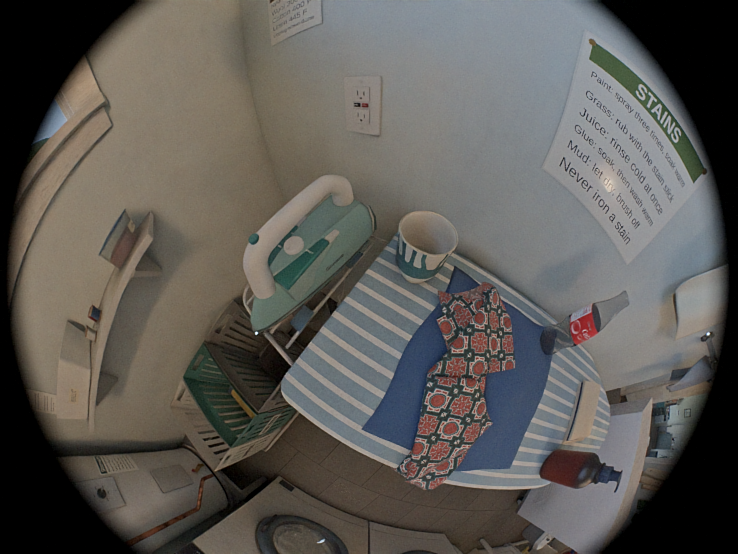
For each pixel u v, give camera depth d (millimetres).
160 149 141
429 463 153
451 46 71
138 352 217
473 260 356
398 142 256
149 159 126
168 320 356
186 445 343
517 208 214
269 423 523
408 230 271
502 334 253
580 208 122
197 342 508
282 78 202
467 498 434
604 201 75
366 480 634
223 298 585
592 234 123
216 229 444
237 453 358
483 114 141
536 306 276
